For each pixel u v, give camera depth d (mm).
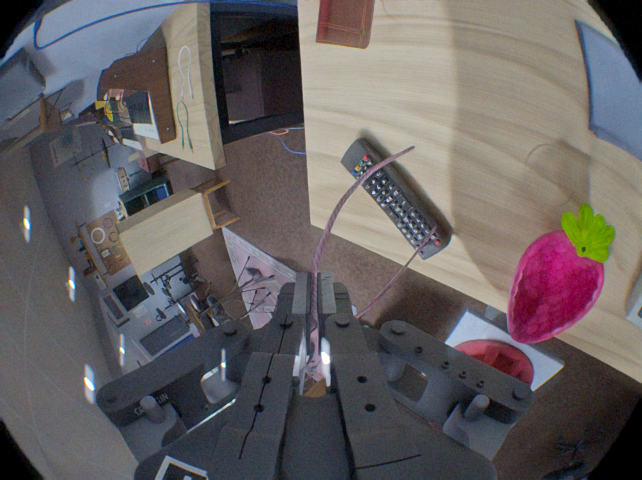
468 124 215
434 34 183
